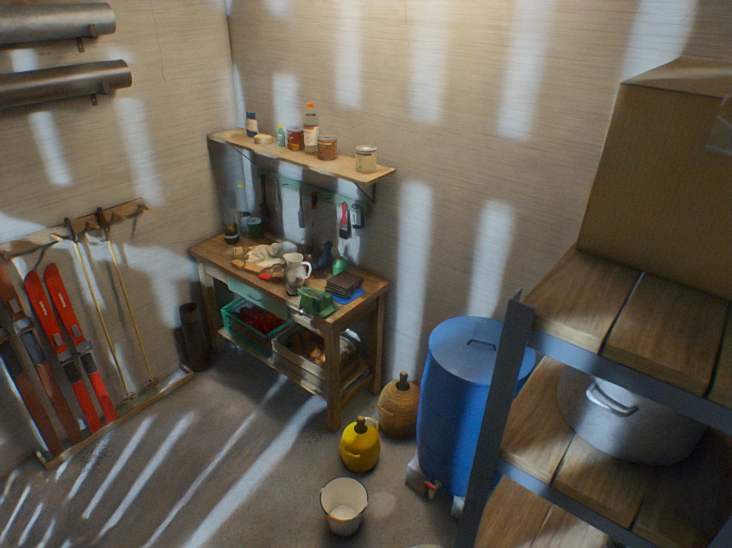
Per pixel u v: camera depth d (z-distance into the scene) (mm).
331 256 2677
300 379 2944
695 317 586
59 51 2106
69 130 2253
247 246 3047
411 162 2314
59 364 2529
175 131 2689
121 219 2615
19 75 1923
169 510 2429
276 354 3020
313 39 2378
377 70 2222
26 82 1931
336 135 2542
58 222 2357
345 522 2222
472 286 2388
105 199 2506
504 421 686
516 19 1758
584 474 681
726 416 490
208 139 2876
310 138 2473
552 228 2004
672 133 586
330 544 2298
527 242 2102
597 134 1747
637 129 609
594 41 1630
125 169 2536
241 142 2714
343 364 2867
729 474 680
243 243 3081
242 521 2389
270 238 3125
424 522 2400
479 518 814
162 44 2460
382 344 2962
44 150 2197
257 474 2621
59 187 2305
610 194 663
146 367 3088
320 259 2663
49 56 2082
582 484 667
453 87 2023
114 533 2317
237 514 2420
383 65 2191
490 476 753
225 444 2787
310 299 2353
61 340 2510
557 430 749
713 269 615
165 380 3222
